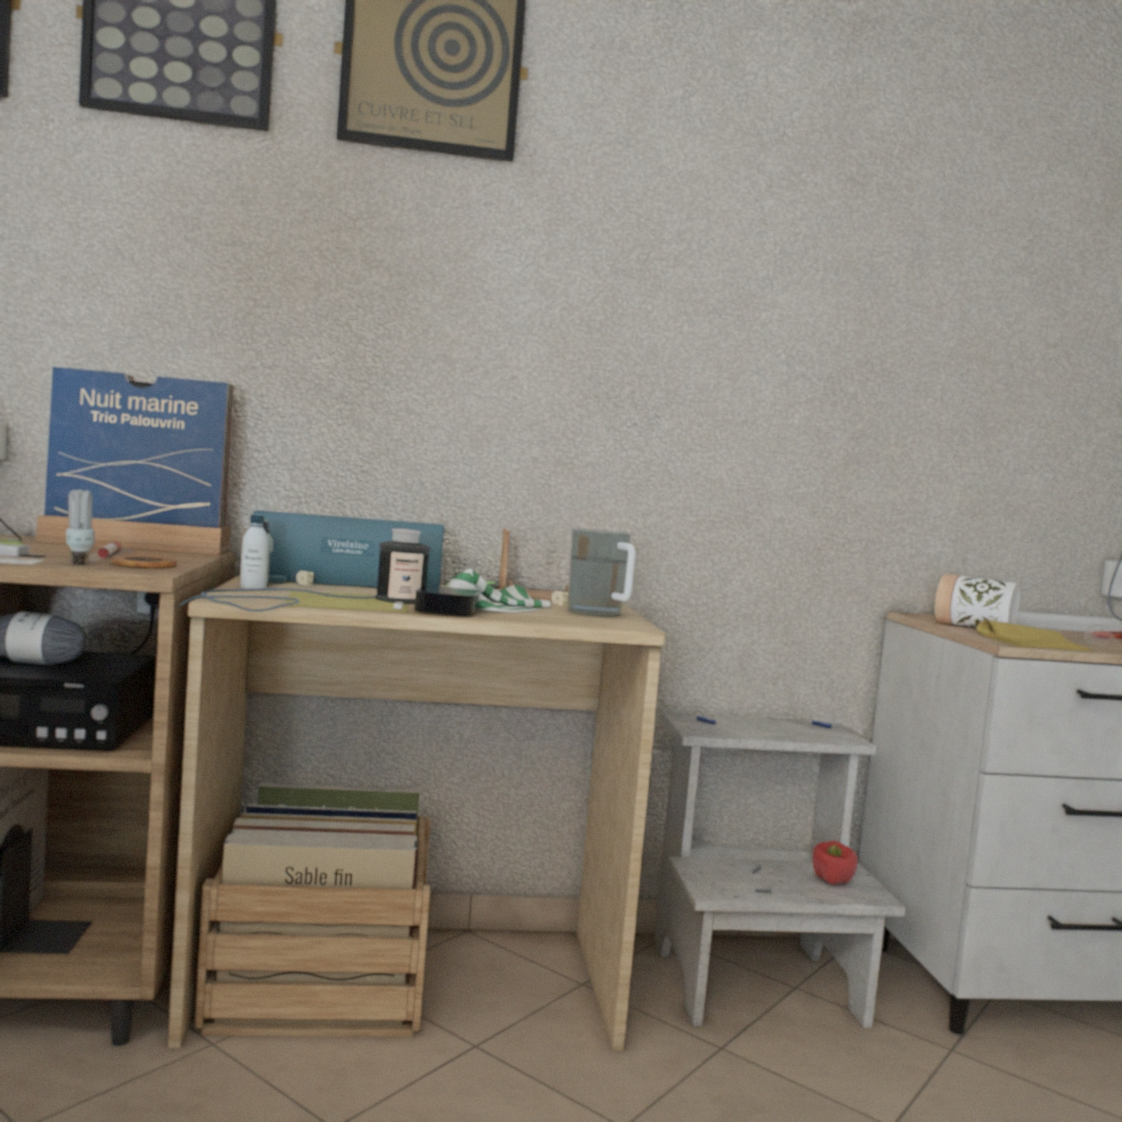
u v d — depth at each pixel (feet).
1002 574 7.430
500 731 7.063
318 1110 5.016
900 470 7.253
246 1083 5.182
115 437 6.233
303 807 6.218
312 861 5.605
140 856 6.759
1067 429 7.385
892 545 7.300
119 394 6.223
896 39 6.951
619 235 6.840
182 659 5.394
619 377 6.932
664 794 7.261
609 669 6.679
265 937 5.567
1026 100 7.110
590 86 6.722
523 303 6.802
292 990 5.614
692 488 7.072
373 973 5.711
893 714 7.090
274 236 6.559
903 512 7.286
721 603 7.178
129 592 6.657
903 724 6.934
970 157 7.098
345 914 5.611
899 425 7.220
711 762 7.283
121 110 6.324
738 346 7.016
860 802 7.460
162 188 6.445
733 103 6.852
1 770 5.432
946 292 7.170
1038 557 7.453
